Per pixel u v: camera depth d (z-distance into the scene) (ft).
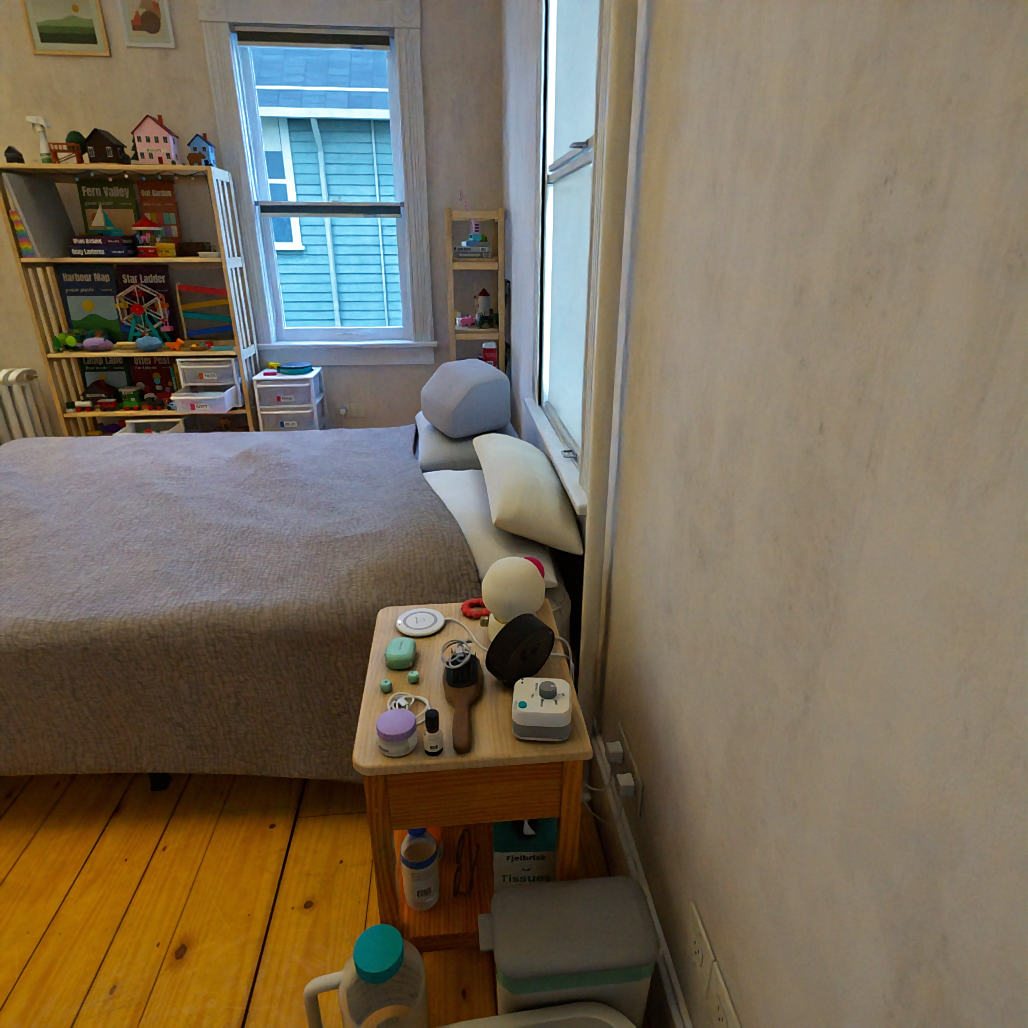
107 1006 3.743
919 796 1.502
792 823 2.090
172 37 9.925
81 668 4.427
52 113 10.185
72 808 5.042
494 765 3.075
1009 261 1.209
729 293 2.406
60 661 4.402
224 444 8.276
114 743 4.563
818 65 1.790
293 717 4.630
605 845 4.653
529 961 2.999
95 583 4.938
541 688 3.160
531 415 7.105
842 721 1.795
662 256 3.129
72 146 9.657
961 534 1.348
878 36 1.543
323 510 6.030
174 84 10.199
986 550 1.286
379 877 3.351
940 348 1.386
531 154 7.488
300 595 4.718
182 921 4.210
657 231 3.188
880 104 1.545
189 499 6.478
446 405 6.947
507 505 4.730
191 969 3.934
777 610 2.135
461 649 3.540
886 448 1.570
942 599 1.408
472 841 4.143
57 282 10.838
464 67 10.502
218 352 10.716
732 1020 2.581
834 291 1.756
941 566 1.407
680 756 3.143
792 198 1.949
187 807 5.054
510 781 3.211
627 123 3.353
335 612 4.596
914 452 1.476
